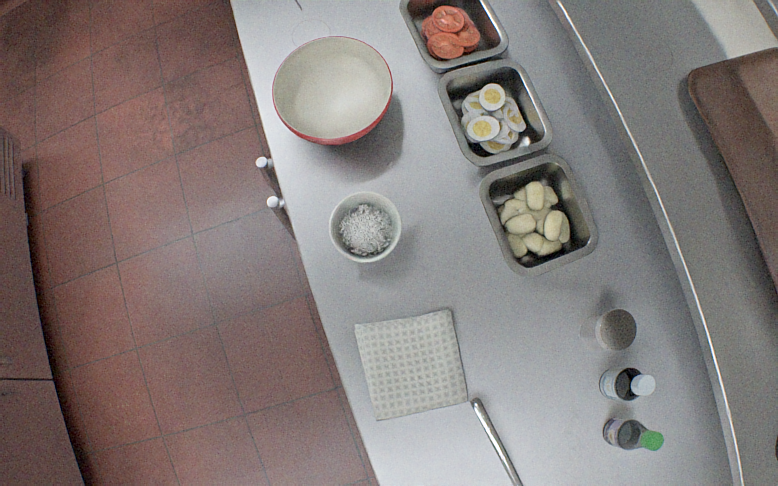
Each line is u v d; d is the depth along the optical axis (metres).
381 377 0.827
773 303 0.669
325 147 0.919
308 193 0.901
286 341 1.635
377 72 0.898
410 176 0.906
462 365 0.837
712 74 0.744
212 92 1.828
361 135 0.845
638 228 0.882
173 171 1.763
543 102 0.935
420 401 0.816
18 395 1.244
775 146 0.722
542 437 0.808
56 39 1.916
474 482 0.794
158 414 1.583
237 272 1.684
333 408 1.589
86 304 1.663
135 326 1.647
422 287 0.865
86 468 1.534
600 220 0.886
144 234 1.715
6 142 1.554
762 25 0.784
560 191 0.871
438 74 0.948
